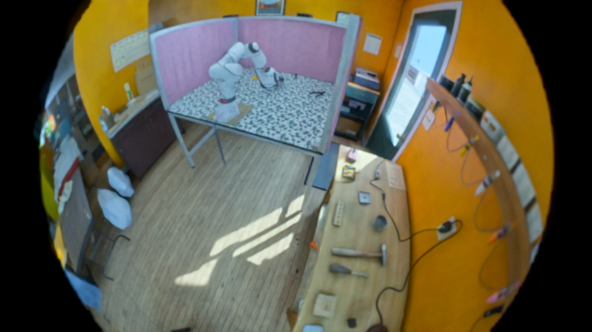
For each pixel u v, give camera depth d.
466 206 0.368
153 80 1.521
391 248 0.632
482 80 0.295
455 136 0.523
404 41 1.247
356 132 2.425
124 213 1.014
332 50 1.605
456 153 0.503
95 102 0.722
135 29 0.838
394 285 0.499
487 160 0.202
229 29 1.564
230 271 1.132
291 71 1.941
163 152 1.921
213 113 1.154
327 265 0.579
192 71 1.358
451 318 0.144
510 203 0.095
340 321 0.403
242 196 1.678
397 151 1.206
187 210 1.445
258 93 1.465
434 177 0.649
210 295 0.930
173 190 1.564
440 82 0.490
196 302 0.840
